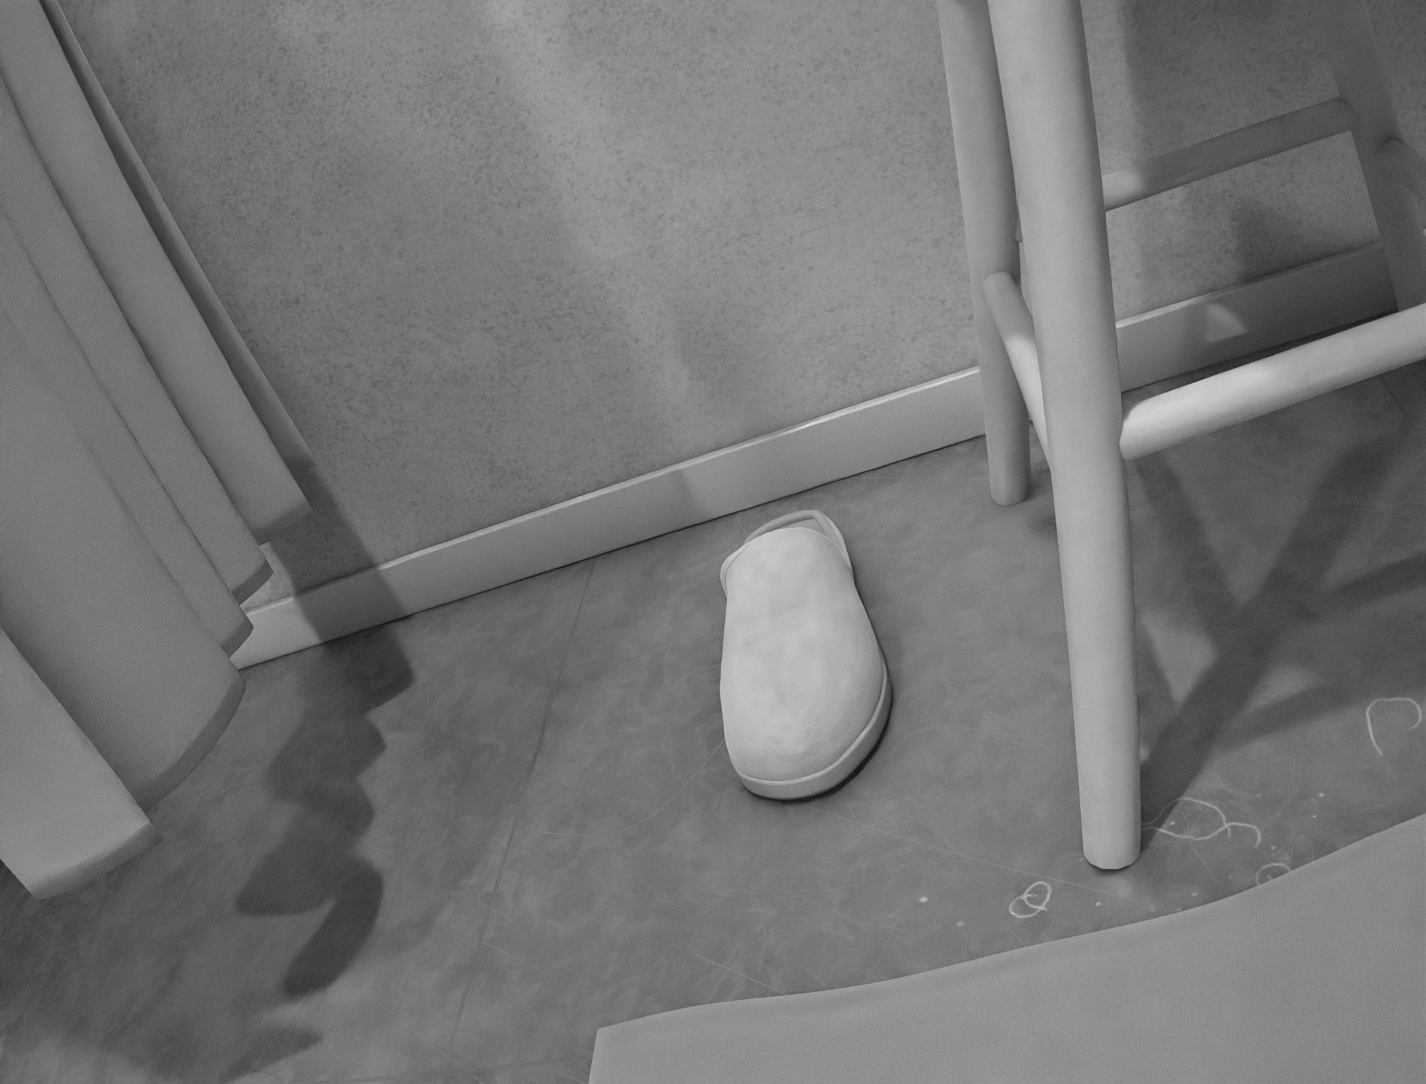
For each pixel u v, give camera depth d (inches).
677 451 35.85
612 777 28.97
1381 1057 15.53
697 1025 21.71
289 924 29.48
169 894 32.82
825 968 21.91
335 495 38.13
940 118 29.60
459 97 30.63
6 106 23.55
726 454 35.35
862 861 23.63
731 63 29.45
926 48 28.66
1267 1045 16.66
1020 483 30.49
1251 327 31.18
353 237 33.15
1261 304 30.78
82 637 21.41
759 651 26.62
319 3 29.48
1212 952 18.34
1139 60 28.07
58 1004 30.64
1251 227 29.97
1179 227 30.28
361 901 29.07
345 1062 24.79
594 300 33.48
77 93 26.14
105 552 22.01
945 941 21.26
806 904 23.35
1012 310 24.66
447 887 28.19
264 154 31.98
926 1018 19.81
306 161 32.00
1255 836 20.01
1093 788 20.30
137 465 25.18
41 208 24.49
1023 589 28.08
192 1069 26.41
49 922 34.33
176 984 29.31
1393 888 17.53
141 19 29.96
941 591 29.34
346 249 33.37
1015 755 24.11
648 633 33.26
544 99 30.46
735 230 31.91
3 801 20.85
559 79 30.13
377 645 39.42
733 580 28.29
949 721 25.71
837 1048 20.08
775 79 29.55
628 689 31.57
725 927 23.74
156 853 34.92
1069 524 18.56
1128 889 20.40
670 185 31.41
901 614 29.29
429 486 37.52
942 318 32.59
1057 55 15.69
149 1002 29.13
